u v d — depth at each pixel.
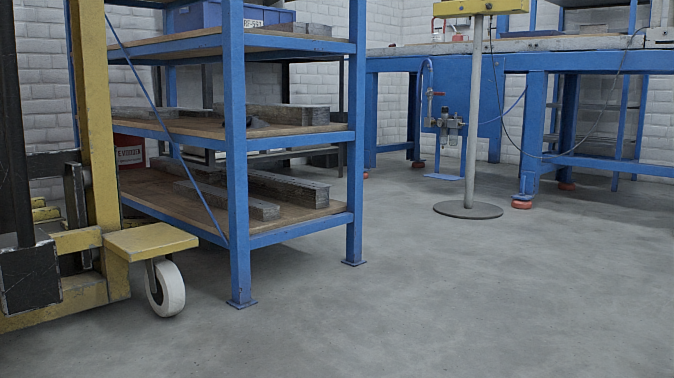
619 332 1.163
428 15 4.154
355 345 1.114
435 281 1.489
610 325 1.200
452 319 1.242
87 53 1.140
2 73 0.859
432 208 2.395
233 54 1.170
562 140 2.803
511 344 1.116
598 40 2.143
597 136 3.328
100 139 1.194
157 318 1.231
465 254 1.733
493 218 2.213
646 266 1.607
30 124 2.374
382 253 1.740
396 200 2.560
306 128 1.432
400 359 1.056
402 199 2.584
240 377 0.984
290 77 3.530
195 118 1.825
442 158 4.102
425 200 2.564
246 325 1.203
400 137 4.557
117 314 1.247
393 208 2.390
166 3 2.291
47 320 1.135
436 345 1.114
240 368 1.016
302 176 3.225
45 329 1.157
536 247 1.810
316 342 1.126
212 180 1.952
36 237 1.014
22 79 2.315
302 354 1.074
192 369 1.008
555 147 3.546
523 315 1.261
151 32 2.749
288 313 1.271
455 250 1.775
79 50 1.190
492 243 1.857
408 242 1.866
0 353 1.042
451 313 1.275
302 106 1.503
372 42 4.107
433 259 1.681
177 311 1.214
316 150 3.002
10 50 0.857
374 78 3.080
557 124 3.512
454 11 2.180
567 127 2.776
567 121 2.771
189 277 1.503
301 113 1.478
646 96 3.043
